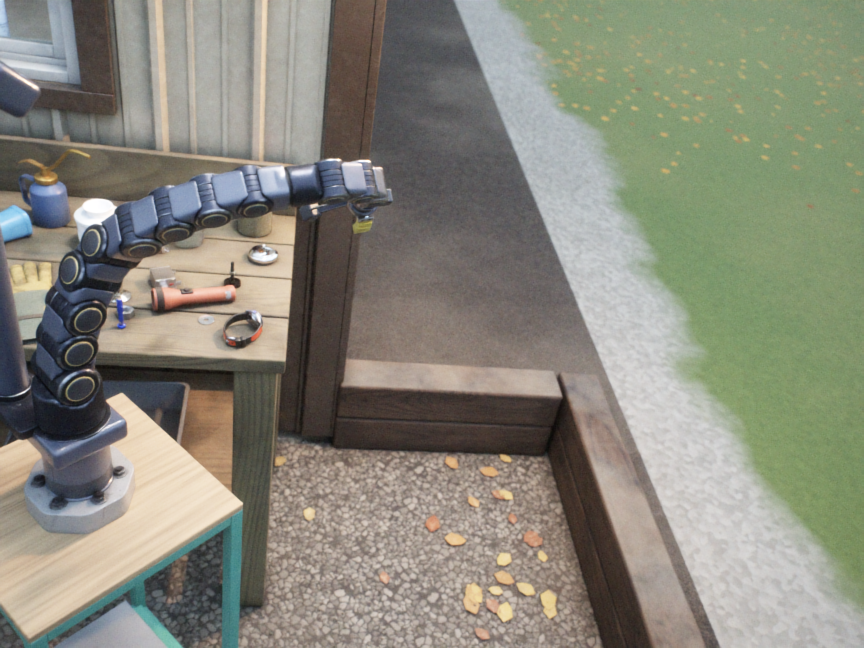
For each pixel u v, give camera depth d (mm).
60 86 1901
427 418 2628
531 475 2712
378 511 2490
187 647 2056
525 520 2553
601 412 2599
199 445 2178
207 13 1846
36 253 1826
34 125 1963
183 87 1942
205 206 1074
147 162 2000
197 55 1900
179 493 1424
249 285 1852
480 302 3499
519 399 2617
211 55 1903
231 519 1426
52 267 1793
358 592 2254
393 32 6291
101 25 1816
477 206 4209
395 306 3376
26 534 1315
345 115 1996
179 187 1085
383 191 1210
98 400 1248
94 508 1318
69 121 1965
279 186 1094
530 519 2553
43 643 1211
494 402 2614
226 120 1995
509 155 4788
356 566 2321
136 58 1891
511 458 2761
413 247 3780
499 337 3315
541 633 2241
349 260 2251
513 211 4227
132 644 1776
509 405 2628
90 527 1326
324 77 1953
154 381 2217
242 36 1884
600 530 2298
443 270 3660
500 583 2350
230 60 1914
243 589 2121
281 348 1692
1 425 2132
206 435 2210
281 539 2355
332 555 2337
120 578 1277
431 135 4843
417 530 2455
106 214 1822
